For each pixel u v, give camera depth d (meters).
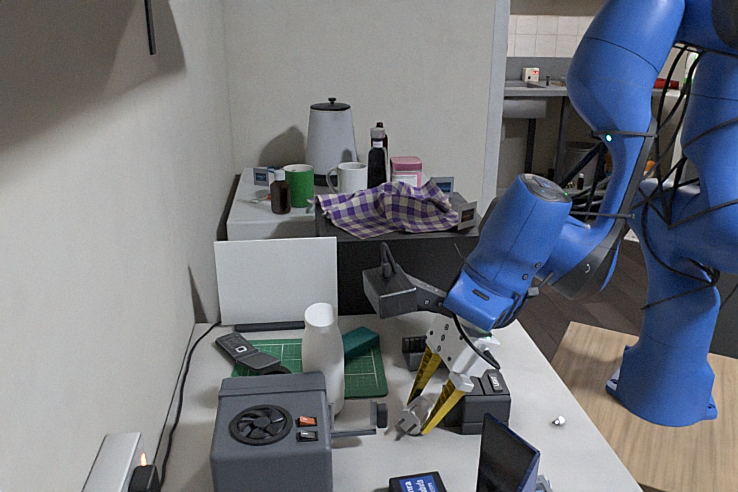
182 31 1.074
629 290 3.025
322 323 0.717
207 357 0.973
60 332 0.475
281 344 1.008
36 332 0.431
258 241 1.010
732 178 0.808
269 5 1.768
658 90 3.725
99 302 0.575
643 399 0.975
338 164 1.679
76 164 0.527
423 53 1.881
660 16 0.701
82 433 0.510
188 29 1.139
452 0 1.833
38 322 0.435
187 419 0.821
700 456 0.887
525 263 0.696
